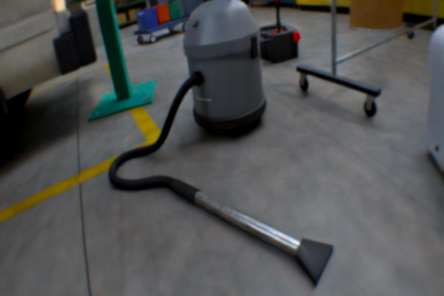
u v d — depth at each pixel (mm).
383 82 1371
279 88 1526
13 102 2257
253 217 770
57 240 801
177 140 1229
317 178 854
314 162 924
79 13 1212
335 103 1261
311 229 693
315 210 745
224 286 605
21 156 1411
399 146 897
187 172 1010
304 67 1386
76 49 1249
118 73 1755
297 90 1462
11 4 1038
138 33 3780
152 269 673
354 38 2212
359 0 2343
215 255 683
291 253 624
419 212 645
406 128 978
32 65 1161
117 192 976
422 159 812
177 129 1321
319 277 575
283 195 821
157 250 724
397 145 904
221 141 1154
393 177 779
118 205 912
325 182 831
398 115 1069
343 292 531
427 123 807
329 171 869
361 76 1486
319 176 860
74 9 4166
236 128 1156
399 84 1319
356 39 2177
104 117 1651
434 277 491
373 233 634
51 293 631
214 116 1116
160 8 3736
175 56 2689
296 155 978
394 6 2199
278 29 1908
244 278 613
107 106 1775
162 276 651
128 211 878
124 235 788
